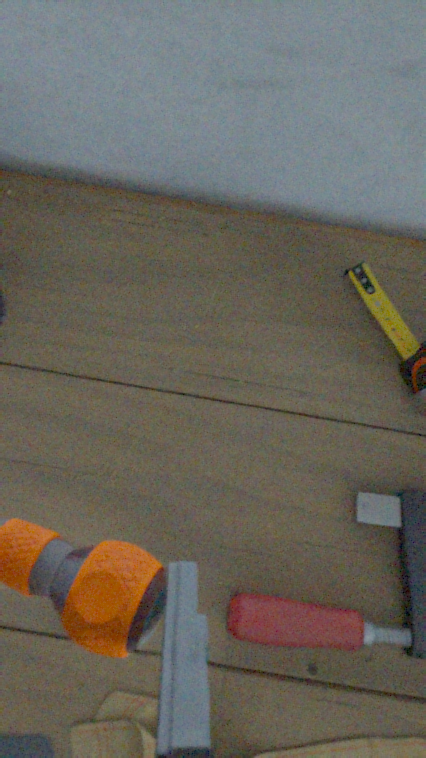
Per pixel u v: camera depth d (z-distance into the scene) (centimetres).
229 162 45.5
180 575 19.7
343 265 45.3
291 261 45.2
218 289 44.0
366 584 37.0
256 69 36.6
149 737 32.0
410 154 41.5
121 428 39.8
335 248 45.9
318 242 46.0
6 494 37.9
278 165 44.9
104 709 33.6
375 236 50.3
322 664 35.3
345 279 44.9
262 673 35.1
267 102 39.0
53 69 39.3
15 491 38.0
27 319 42.3
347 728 34.1
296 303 43.9
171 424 40.1
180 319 43.0
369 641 33.9
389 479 39.5
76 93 41.1
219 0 32.6
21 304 42.7
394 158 42.1
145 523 37.7
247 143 43.1
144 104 41.2
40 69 39.4
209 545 37.4
